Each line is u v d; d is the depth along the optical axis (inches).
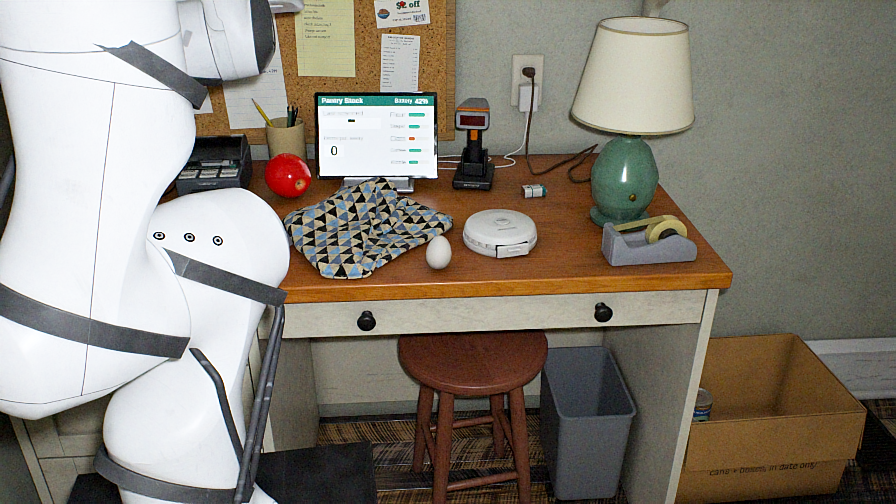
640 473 64.03
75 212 17.64
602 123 46.55
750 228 70.93
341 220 50.21
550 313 48.29
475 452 73.75
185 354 22.66
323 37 58.46
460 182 57.53
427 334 60.72
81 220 17.71
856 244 72.75
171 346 20.45
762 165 67.75
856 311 76.82
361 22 58.16
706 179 68.01
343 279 45.36
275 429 52.76
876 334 78.53
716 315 75.70
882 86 64.86
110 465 22.34
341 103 56.98
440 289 45.37
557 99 63.20
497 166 62.21
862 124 66.50
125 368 19.48
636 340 64.02
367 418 78.19
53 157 17.19
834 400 68.50
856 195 70.04
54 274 17.76
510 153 64.41
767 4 60.60
